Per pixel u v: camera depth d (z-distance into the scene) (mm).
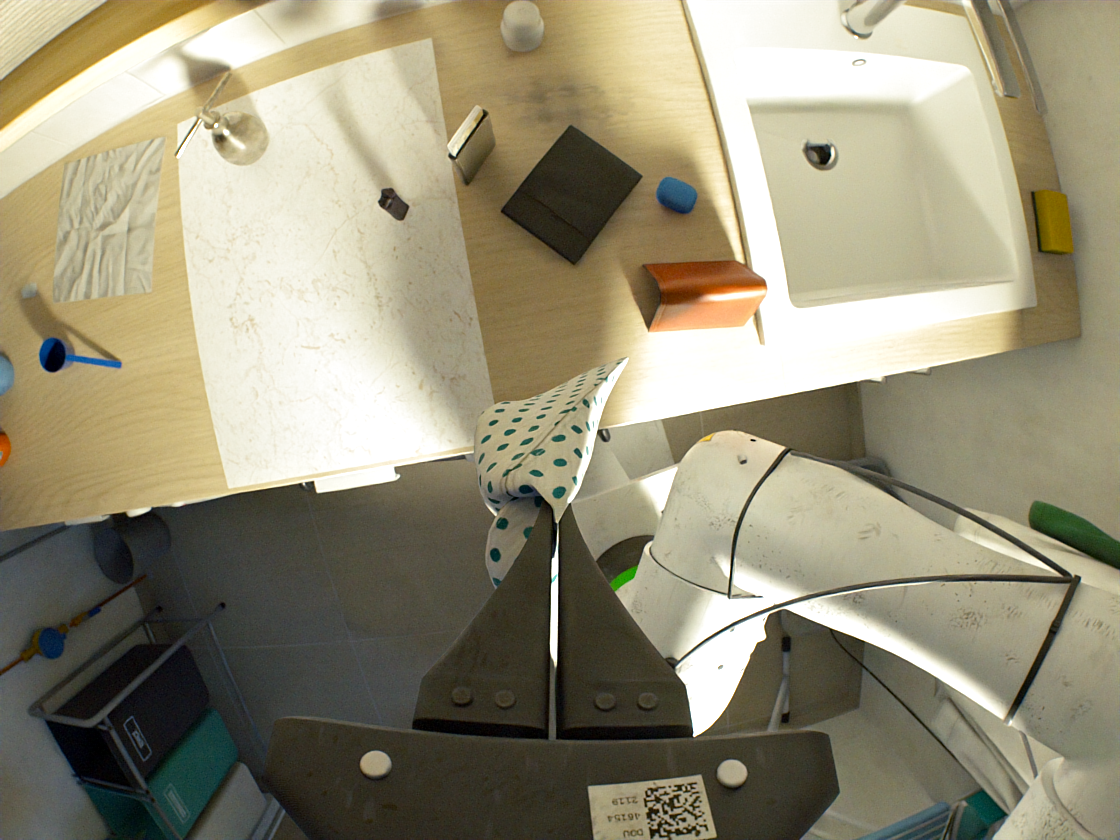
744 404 1557
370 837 70
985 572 267
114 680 1168
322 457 648
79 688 1149
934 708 1174
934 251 788
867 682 1591
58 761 950
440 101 589
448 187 605
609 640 123
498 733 102
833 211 787
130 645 1446
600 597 138
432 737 90
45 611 1111
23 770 811
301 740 86
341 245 612
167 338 624
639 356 637
